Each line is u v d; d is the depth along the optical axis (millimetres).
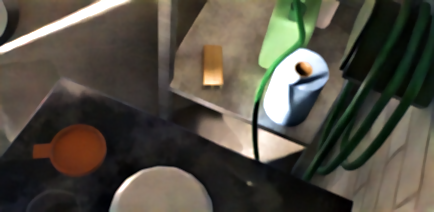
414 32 640
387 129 690
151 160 724
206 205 519
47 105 752
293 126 1363
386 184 711
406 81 654
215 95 1386
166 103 1474
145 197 513
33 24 1742
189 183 529
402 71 637
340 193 1010
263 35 1529
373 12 598
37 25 1742
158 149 735
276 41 1329
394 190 662
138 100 1628
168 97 1440
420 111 694
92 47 1720
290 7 1238
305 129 1363
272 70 1079
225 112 1376
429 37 608
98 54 1707
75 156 710
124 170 711
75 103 760
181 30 1812
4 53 1661
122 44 1744
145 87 1659
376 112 677
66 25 1758
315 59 1252
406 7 655
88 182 694
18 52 1671
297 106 1264
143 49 1743
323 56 1513
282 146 1602
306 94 1212
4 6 1707
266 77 1100
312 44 1534
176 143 744
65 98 762
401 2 675
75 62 1678
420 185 573
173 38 1220
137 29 1789
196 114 1626
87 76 1653
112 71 1677
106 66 1685
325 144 777
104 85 1643
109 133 739
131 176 540
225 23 1536
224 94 1392
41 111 745
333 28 1582
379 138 709
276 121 1356
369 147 736
